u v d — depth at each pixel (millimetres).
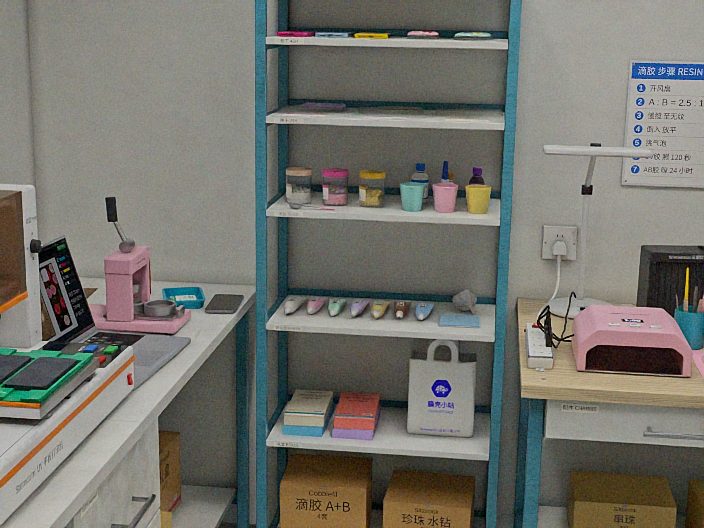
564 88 2773
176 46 2877
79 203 3006
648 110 2753
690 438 2189
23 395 1735
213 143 2921
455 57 2791
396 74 2820
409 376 2787
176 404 3099
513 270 2892
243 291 2917
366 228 2918
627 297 2869
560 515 2905
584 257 2783
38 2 2898
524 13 2746
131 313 2516
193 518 2893
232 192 2944
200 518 2894
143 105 2923
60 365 1853
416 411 2803
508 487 3026
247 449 3054
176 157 2942
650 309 2445
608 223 2833
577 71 2760
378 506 3075
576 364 2327
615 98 2763
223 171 2934
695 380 2274
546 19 2742
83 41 2906
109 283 2506
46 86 2946
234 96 2886
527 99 2791
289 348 3019
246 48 2854
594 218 2835
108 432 1948
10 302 1978
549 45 2755
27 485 1647
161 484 2813
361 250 2933
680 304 2615
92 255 3034
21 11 2872
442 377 2775
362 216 2607
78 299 2449
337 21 2809
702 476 2948
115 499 1914
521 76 2780
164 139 2936
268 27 2835
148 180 2966
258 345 2710
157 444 2146
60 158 2985
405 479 2936
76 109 2949
